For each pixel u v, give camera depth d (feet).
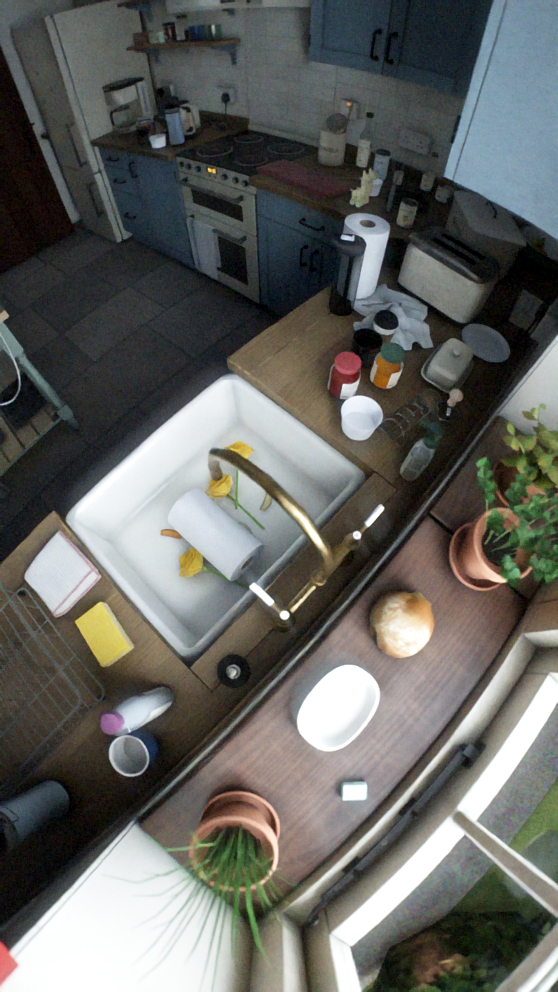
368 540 2.576
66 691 2.221
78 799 1.968
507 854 0.882
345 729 1.645
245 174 4.535
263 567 3.315
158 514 3.486
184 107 4.548
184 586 3.259
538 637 1.623
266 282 6.317
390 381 2.885
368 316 3.215
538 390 1.946
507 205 1.480
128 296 7.682
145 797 1.851
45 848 1.818
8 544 5.697
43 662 2.282
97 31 3.742
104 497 2.962
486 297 3.063
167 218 6.634
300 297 6.040
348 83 3.717
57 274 8.191
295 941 1.105
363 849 1.400
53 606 2.357
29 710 2.163
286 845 1.472
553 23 0.631
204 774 1.600
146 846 1.410
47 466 6.195
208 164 4.759
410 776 1.581
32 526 5.805
